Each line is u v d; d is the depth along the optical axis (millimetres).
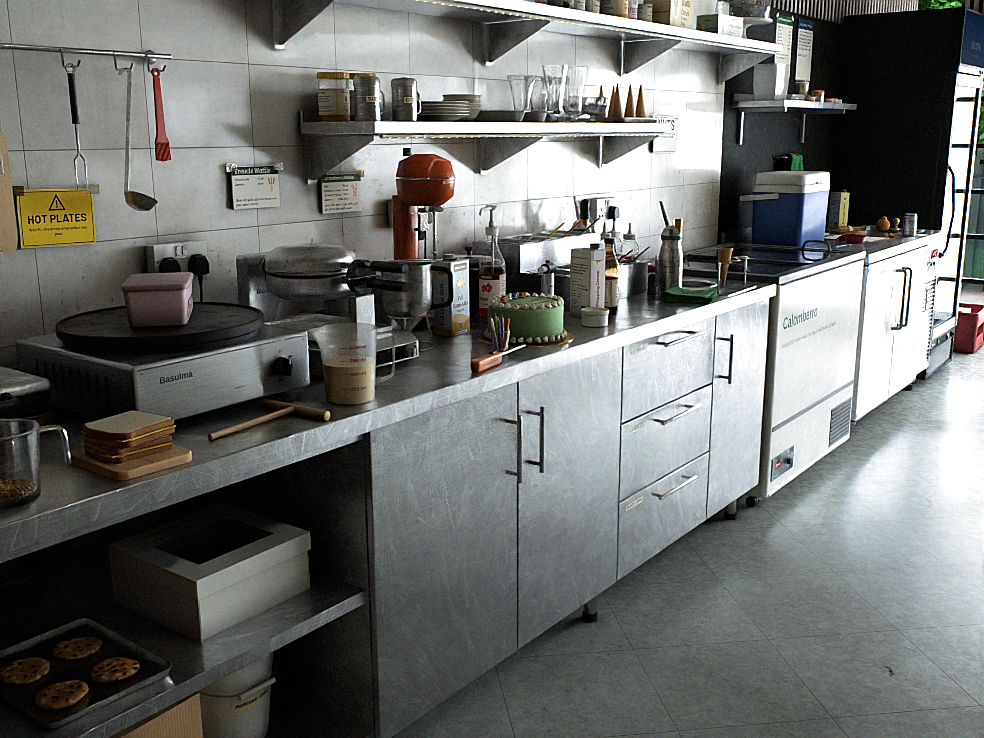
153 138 2284
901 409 5236
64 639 1875
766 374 3672
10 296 2070
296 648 2269
